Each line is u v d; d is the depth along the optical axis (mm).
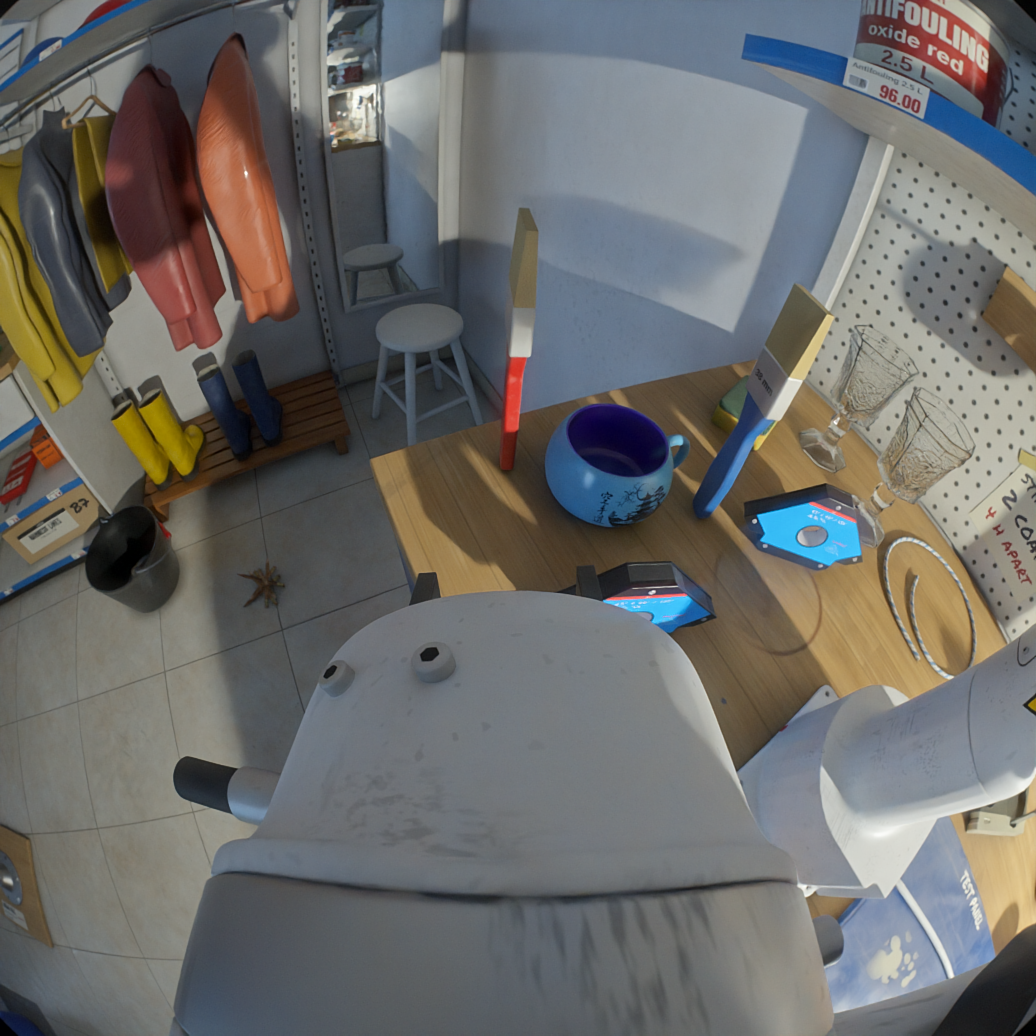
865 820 164
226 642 1139
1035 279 175
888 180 297
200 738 956
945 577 371
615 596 250
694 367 788
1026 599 289
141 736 911
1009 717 87
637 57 501
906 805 136
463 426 1731
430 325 1368
